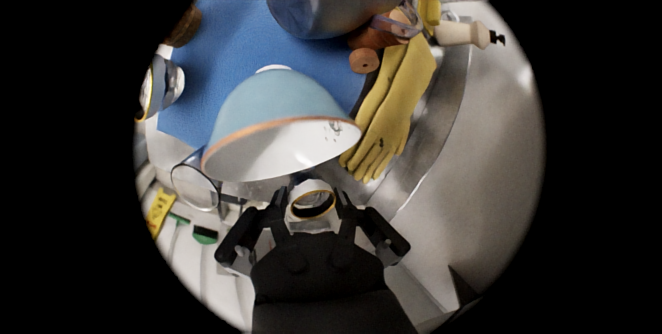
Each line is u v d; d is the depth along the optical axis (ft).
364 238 0.888
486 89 0.387
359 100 0.498
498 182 0.280
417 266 0.466
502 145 0.293
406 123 0.614
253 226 0.244
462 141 0.539
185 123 0.192
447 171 0.585
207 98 0.220
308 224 1.101
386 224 0.282
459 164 0.529
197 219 1.729
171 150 0.171
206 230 1.687
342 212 0.366
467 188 0.445
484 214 0.297
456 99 0.563
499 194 0.254
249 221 0.214
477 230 0.292
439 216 0.529
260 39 0.227
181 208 1.413
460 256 0.294
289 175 0.504
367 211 0.338
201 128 0.240
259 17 0.180
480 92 0.433
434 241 0.479
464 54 0.473
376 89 0.479
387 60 0.438
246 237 0.182
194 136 0.229
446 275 0.284
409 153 0.796
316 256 0.179
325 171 0.590
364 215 0.339
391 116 0.535
